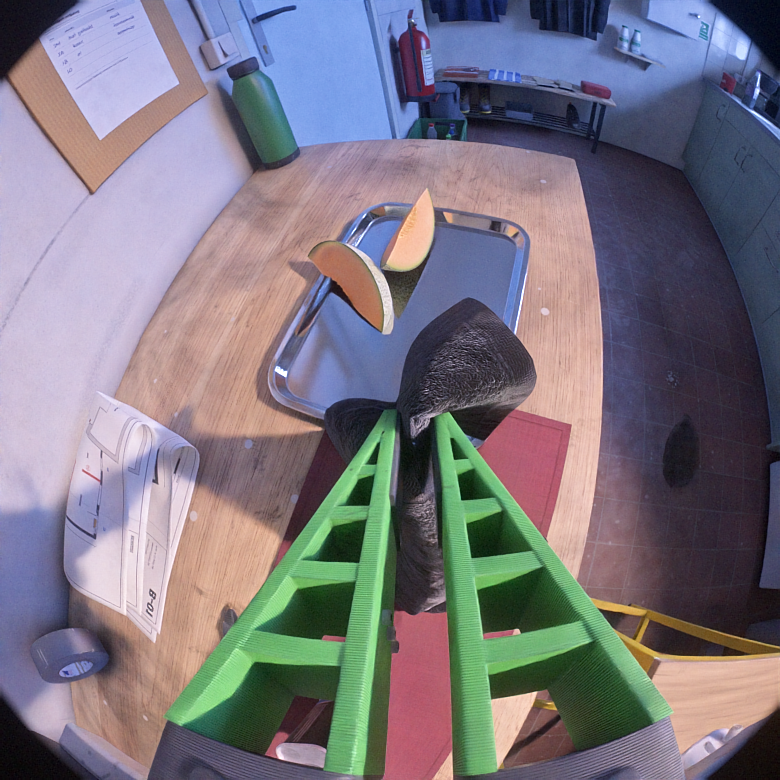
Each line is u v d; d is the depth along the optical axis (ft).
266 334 1.352
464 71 4.821
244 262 1.574
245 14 1.146
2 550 0.625
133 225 1.282
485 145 1.738
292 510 1.052
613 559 2.745
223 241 1.700
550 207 1.430
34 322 0.855
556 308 1.198
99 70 0.557
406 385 0.315
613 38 2.963
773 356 2.647
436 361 0.299
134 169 1.131
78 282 1.058
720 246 4.041
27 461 0.869
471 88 5.675
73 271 1.010
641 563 2.642
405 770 0.595
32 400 0.899
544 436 1.011
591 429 1.003
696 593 2.269
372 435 0.277
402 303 1.289
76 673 0.619
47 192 0.699
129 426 0.972
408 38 3.039
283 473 1.107
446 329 0.340
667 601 2.358
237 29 1.152
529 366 0.279
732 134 2.526
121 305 1.369
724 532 2.449
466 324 0.319
